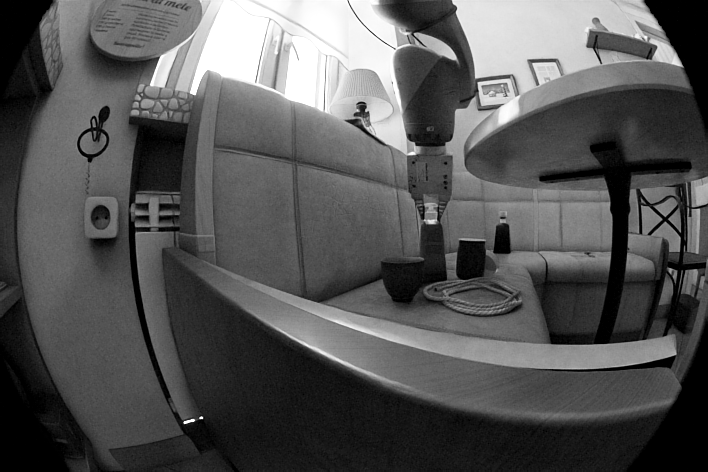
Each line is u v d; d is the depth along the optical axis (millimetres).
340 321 115
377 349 83
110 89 223
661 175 163
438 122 380
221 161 314
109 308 251
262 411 112
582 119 154
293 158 434
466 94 345
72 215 198
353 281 529
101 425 142
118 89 238
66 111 150
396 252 703
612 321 245
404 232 763
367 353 80
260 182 364
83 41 118
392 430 58
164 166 450
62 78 113
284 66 993
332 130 522
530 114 189
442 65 326
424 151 427
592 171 315
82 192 214
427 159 436
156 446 228
